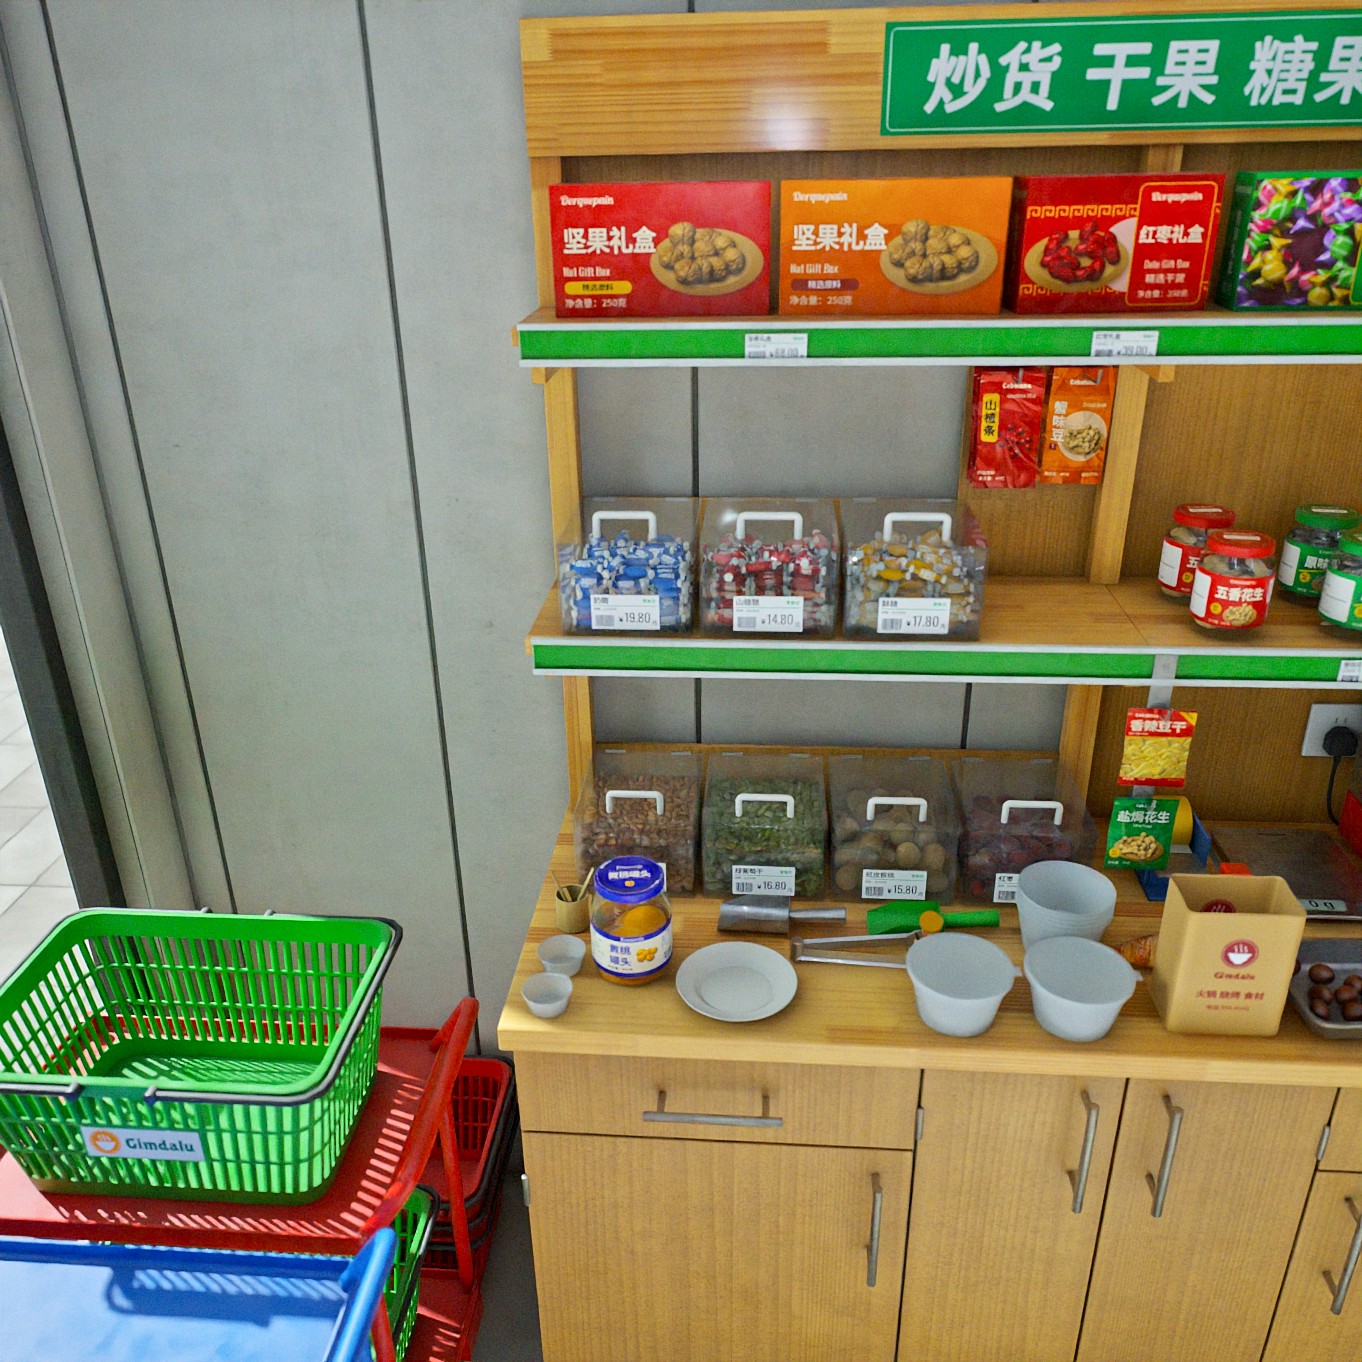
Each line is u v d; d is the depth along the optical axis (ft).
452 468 5.550
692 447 5.421
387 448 5.535
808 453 5.383
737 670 4.813
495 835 6.398
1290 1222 4.774
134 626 6.071
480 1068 6.942
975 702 5.835
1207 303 4.732
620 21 4.512
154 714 6.283
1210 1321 5.047
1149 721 4.684
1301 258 4.394
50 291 5.299
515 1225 7.083
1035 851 5.283
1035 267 4.458
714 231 4.524
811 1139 4.797
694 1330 5.339
